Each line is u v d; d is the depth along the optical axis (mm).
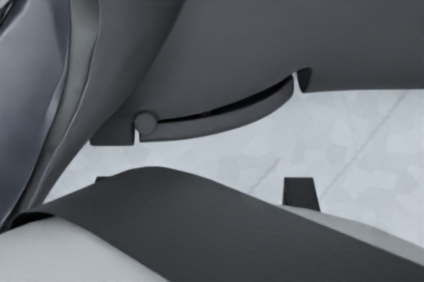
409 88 167
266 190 214
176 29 152
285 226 55
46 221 65
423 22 151
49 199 218
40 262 56
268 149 209
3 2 130
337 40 153
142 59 142
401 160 208
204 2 150
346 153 208
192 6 150
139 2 133
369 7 150
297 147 208
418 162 208
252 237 54
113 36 133
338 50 154
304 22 150
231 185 214
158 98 161
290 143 208
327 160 209
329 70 158
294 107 204
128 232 57
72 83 136
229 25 151
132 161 213
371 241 61
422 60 156
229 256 52
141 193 65
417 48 154
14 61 133
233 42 152
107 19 132
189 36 152
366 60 156
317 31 151
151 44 142
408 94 201
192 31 152
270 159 210
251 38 152
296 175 211
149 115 161
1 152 139
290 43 153
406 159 208
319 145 208
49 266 55
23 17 131
